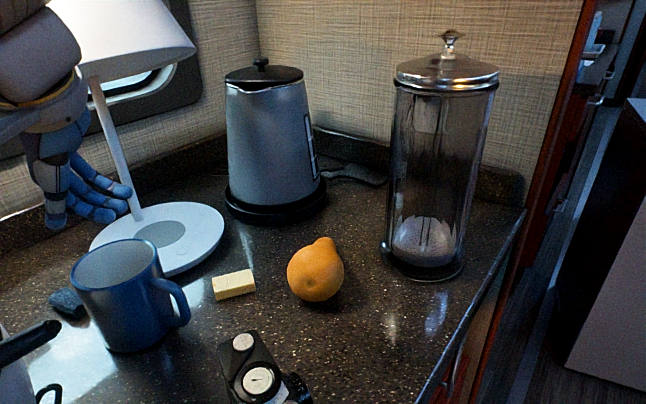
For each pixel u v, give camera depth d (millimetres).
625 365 1236
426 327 417
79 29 347
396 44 646
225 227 600
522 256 1654
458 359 601
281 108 535
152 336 401
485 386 1305
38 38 244
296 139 564
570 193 2398
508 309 1598
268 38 816
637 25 3457
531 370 1349
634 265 1076
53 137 288
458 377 774
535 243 1600
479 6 547
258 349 322
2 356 200
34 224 570
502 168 619
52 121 269
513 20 528
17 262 540
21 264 536
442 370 390
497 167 622
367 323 425
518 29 529
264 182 574
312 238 567
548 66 526
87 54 346
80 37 346
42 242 581
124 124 648
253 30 814
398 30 634
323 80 773
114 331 379
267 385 289
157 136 709
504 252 530
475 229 572
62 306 441
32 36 241
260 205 593
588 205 1456
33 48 241
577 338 1265
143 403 352
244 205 607
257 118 532
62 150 301
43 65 246
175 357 395
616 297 1142
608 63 1502
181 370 381
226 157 832
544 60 526
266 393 284
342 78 742
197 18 704
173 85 695
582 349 1276
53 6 345
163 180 723
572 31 494
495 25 544
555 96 535
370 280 485
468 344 831
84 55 346
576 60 505
